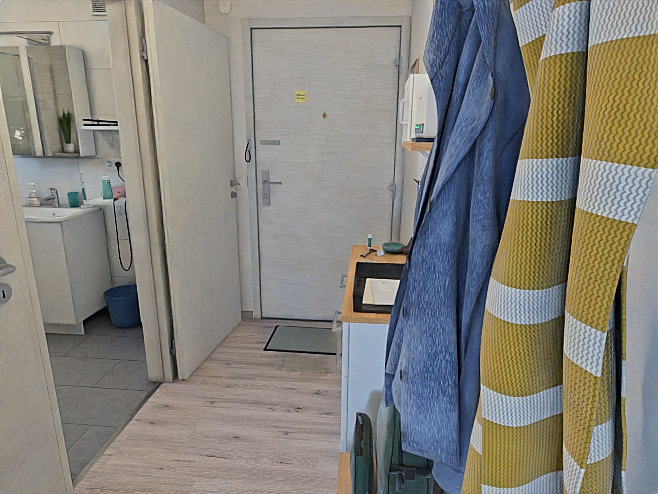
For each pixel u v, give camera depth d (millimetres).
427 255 623
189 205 2361
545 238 323
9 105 2850
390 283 1440
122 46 1969
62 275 2826
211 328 2717
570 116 299
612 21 254
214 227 2676
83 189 3050
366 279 1498
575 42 286
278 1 2686
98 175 3091
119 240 3207
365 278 1508
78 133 2865
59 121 2845
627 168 242
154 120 2061
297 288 3180
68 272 2823
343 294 3157
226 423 2084
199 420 2104
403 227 2764
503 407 373
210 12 2742
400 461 918
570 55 289
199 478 1751
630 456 372
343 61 2744
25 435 1187
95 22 2819
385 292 1358
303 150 2914
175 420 2103
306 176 2958
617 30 251
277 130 2896
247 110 2866
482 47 558
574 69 290
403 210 2806
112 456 1867
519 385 363
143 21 2020
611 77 252
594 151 260
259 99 2855
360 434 1052
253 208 3037
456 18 600
